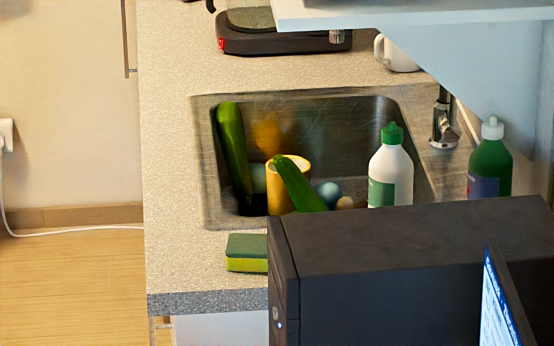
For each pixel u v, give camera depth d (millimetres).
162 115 2828
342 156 2941
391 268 1925
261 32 3075
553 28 2162
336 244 1982
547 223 2024
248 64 3038
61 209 4315
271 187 2795
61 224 4337
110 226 4328
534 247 1967
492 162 2258
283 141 2919
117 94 4191
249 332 2309
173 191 2555
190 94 2911
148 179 2596
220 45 3079
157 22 3251
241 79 2972
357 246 1976
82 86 4171
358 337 1960
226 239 2406
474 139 2716
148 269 2327
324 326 1945
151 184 2579
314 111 2901
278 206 2802
